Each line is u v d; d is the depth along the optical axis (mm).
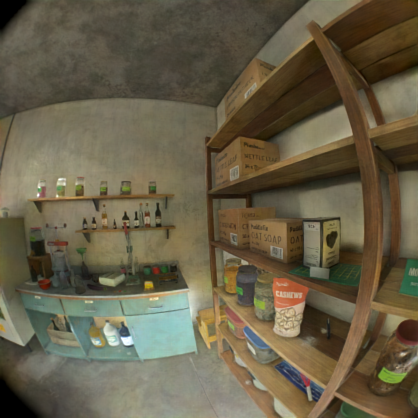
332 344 469
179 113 1920
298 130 915
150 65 1201
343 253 632
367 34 214
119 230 1404
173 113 1886
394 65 278
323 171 603
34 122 1017
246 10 695
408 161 363
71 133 1317
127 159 1639
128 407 458
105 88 1324
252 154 922
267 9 668
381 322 397
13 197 902
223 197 1331
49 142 1173
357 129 285
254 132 1067
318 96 628
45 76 685
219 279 2028
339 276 414
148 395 651
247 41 1033
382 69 331
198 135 2020
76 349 802
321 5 451
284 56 898
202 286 1926
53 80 809
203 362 1154
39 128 1074
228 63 1323
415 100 285
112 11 458
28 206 1034
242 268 994
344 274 419
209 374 997
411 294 192
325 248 481
